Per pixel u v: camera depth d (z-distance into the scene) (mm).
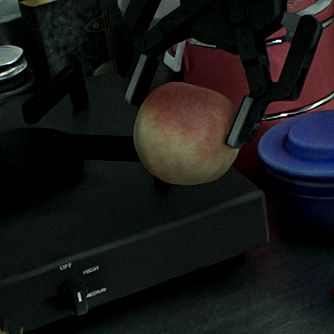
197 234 808
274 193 884
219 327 787
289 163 844
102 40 1205
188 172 713
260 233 833
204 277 853
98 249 779
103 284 792
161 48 741
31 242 800
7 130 971
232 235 823
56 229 813
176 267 813
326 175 819
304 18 681
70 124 998
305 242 877
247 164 974
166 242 799
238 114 699
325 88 956
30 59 1286
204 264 824
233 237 824
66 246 786
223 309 807
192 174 714
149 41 724
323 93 956
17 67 1147
